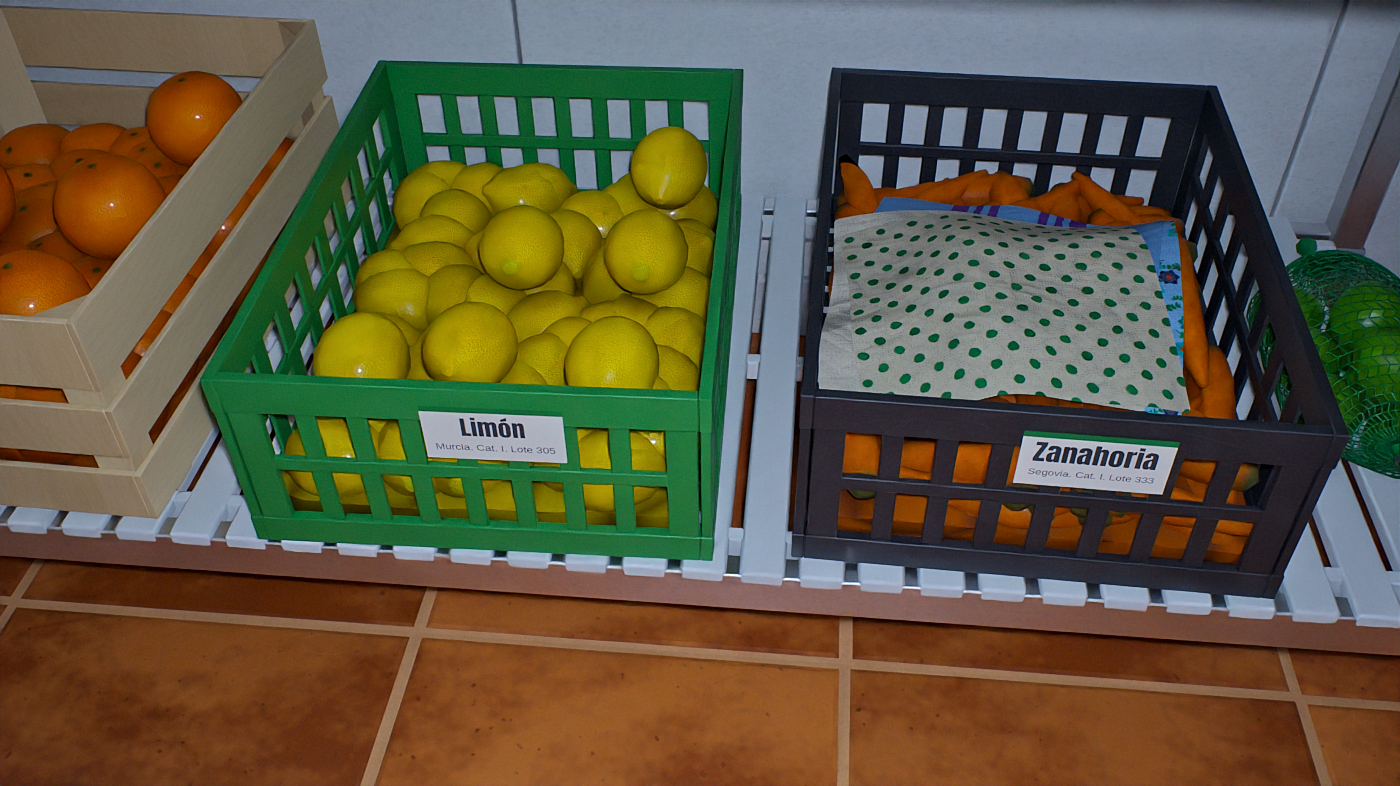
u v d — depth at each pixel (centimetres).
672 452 74.1
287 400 73.4
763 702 92.3
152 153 102.8
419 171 103.7
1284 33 99.8
